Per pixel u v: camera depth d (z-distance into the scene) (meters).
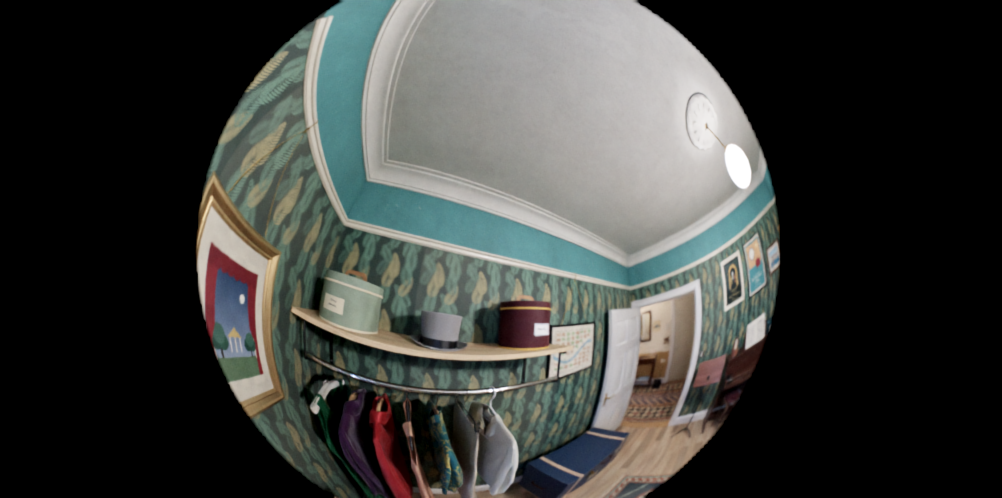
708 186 0.394
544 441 0.710
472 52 0.329
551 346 0.779
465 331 0.896
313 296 0.495
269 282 0.165
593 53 0.200
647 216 1.144
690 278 0.968
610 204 1.144
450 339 0.607
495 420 0.431
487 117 0.679
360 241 0.805
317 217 0.473
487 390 0.534
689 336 1.233
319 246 0.537
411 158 0.928
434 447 0.334
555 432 0.779
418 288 0.874
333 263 0.689
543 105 0.574
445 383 0.732
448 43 0.265
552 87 0.467
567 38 0.171
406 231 0.950
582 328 1.248
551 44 0.236
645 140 0.527
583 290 1.413
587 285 1.461
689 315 1.454
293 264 0.332
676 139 0.357
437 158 0.942
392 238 0.899
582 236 1.589
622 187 0.944
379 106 0.508
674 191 0.737
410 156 0.912
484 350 0.659
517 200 1.264
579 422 0.886
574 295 1.340
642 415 0.756
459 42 0.267
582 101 0.492
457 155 0.924
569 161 0.873
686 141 0.298
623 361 1.243
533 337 0.714
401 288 0.834
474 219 1.177
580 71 0.334
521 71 0.416
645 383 1.770
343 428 0.120
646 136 0.499
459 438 0.416
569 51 0.245
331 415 0.164
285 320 0.238
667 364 1.487
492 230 1.207
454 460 0.195
